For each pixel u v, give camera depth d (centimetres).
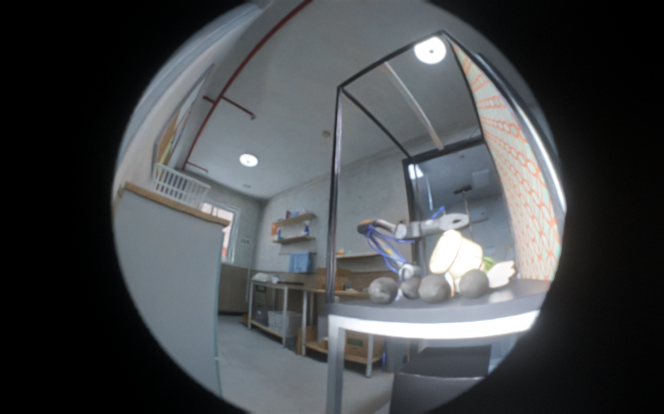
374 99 163.2
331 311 48.8
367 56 121.3
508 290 34.0
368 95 159.3
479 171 279.4
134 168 36.0
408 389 38.5
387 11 82.2
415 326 33.9
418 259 171.4
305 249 266.2
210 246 50.5
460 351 50.0
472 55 38.6
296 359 146.4
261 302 274.0
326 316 184.7
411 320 34.2
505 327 21.4
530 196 39.9
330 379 41.2
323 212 266.4
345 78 143.2
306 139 220.5
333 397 37.8
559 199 19.5
